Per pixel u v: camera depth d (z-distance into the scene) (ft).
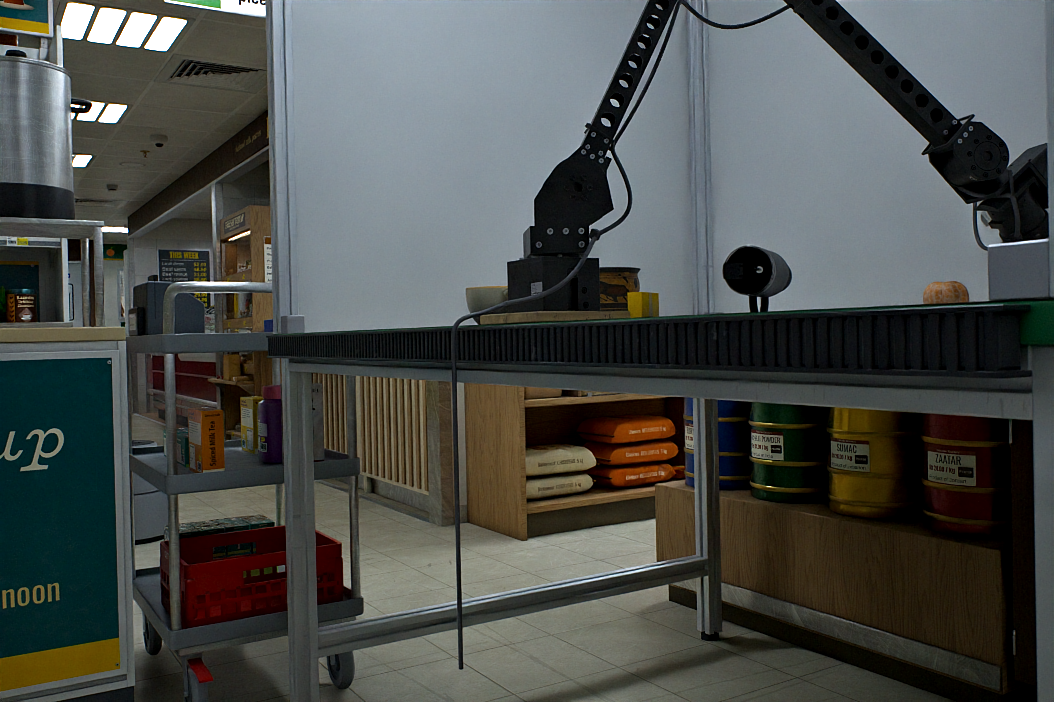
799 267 7.274
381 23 6.587
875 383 2.231
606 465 13.573
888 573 6.934
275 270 6.124
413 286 6.710
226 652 7.992
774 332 2.288
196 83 17.787
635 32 3.744
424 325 6.755
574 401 12.567
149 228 33.176
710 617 7.981
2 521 6.018
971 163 3.847
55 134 6.401
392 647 8.029
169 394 6.399
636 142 7.814
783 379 2.478
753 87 7.643
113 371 6.378
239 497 15.985
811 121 7.138
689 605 8.989
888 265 6.582
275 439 7.394
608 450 13.395
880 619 7.003
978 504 6.504
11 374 6.050
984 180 4.068
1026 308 1.822
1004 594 6.206
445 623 6.626
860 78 6.746
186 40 15.323
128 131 21.802
